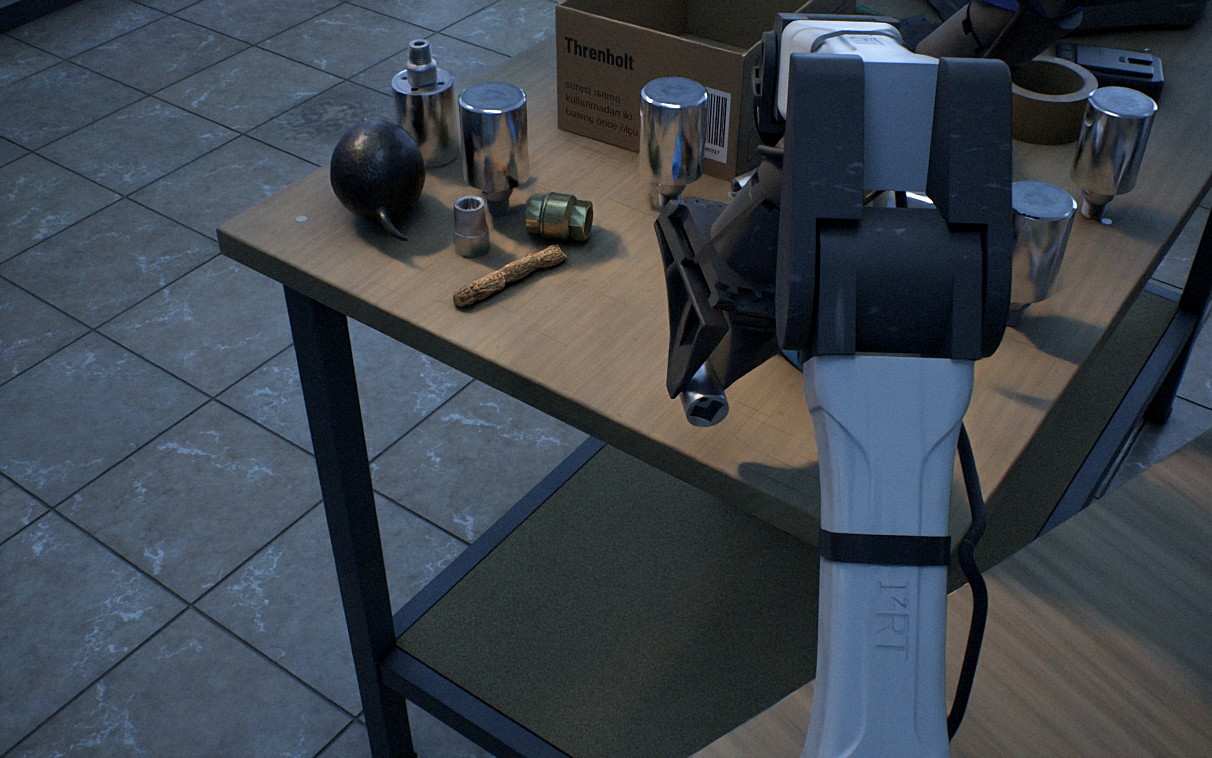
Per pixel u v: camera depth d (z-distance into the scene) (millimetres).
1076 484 1769
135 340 2403
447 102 1210
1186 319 2058
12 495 2090
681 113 1101
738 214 833
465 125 1108
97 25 3463
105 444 2184
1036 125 1270
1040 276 997
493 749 1474
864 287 527
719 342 856
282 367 2342
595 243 1143
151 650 1850
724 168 1217
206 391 2290
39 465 2144
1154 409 2218
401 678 1522
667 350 1027
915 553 520
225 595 1930
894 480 523
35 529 2031
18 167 2888
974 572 520
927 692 519
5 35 3424
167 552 1995
